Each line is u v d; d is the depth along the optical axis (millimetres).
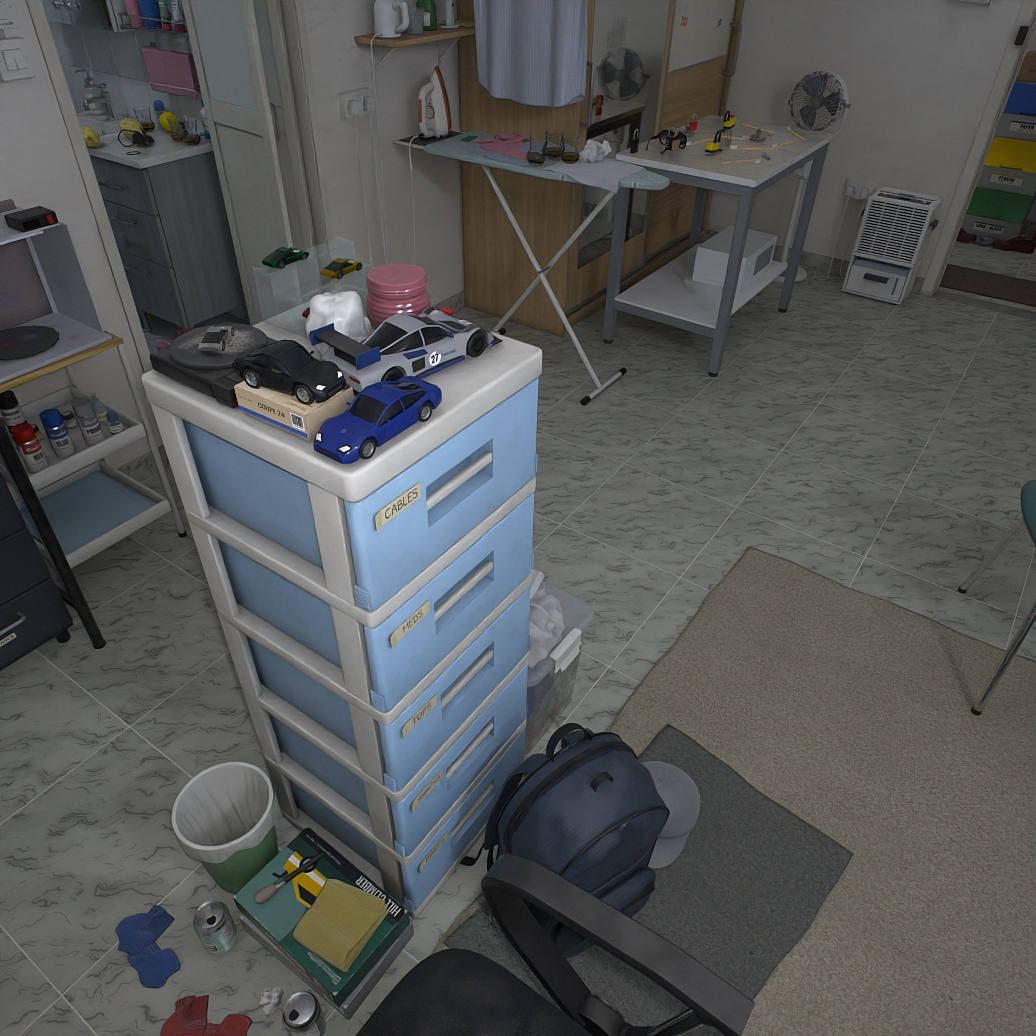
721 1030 833
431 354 1062
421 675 1222
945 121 3770
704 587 2414
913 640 2248
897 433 3122
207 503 1211
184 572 2431
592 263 3724
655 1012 1488
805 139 3400
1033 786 1885
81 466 2174
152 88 3251
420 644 1182
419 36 2871
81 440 2276
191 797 1598
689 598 2376
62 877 1682
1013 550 2574
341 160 3012
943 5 3554
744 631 2266
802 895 1663
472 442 1087
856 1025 1481
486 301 3899
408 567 1072
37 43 2048
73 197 2264
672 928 1608
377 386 958
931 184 3936
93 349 2076
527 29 2842
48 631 2104
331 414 957
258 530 1156
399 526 1016
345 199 3101
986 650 2218
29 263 2117
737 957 1565
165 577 2412
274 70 2764
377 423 923
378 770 1304
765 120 4229
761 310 4021
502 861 1016
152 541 2542
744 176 2956
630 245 3981
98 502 2481
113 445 2230
